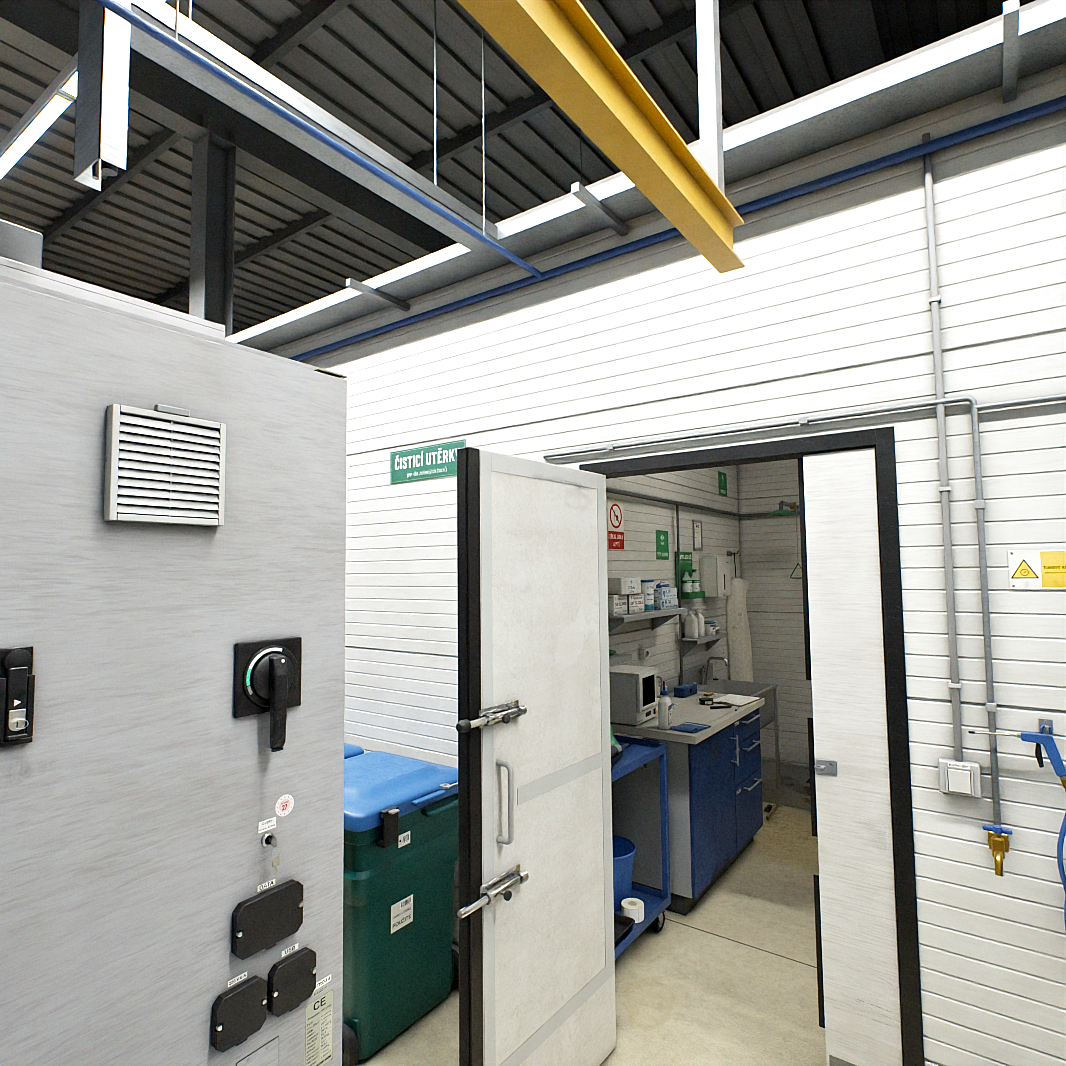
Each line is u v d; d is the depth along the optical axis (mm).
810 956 2895
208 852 1253
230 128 4569
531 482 2108
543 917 2048
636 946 2988
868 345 1986
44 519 1063
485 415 2874
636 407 2439
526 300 2769
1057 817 1676
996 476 1786
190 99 4346
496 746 1912
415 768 2655
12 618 1023
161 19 1551
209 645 1274
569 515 2272
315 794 1451
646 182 1492
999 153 1813
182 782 1220
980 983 1754
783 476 5607
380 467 3264
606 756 2383
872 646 1946
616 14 4058
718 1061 2284
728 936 3060
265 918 1319
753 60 4438
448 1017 2526
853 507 1993
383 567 3218
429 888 2554
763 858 3879
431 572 3024
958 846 1796
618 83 1363
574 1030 2149
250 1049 1303
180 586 1234
